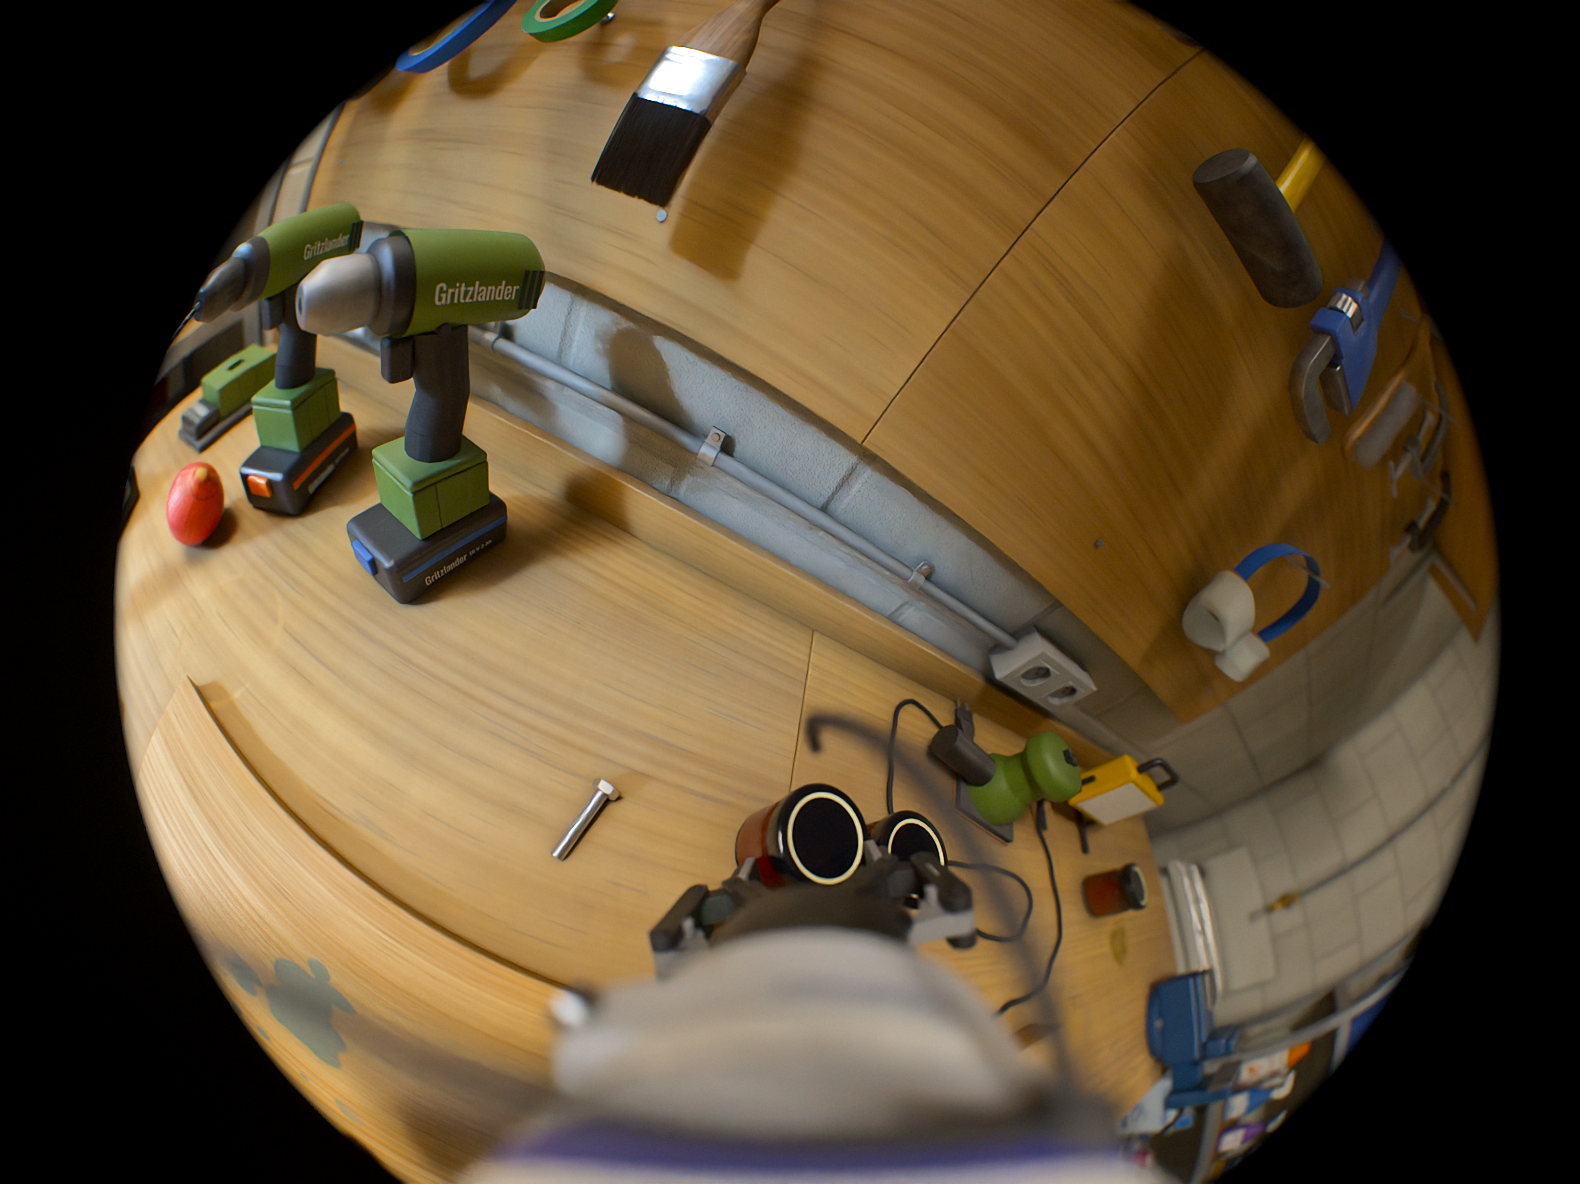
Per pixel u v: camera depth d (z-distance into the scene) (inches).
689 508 14.59
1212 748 24.28
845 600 16.67
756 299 8.31
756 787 11.59
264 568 5.29
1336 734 22.06
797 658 16.16
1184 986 12.13
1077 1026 10.65
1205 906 30.29
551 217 6.46
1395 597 9.40
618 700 10.82
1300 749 24.38
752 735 12.69
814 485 13.62
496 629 9.76
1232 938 25.22
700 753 11.28
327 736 5.32
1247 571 9.66
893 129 4.96
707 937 5.96
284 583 5.73
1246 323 5.59
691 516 14.35
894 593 16.81
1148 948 16.62
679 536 14.91
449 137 3.50
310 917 2.74
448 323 5.21
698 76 3.24
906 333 8.54
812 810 8.71
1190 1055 8.36
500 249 5.01
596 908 7.23
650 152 4.47
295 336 3.99
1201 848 36.83
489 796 7.33
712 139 5.35
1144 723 22.14
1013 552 12.78
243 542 4.79
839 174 5.94
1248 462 8.38
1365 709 18.38
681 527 14.59
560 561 12.43
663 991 1.99
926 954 10.59
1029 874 15.52
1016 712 20.95
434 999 3.63
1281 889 22.89
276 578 5.56
